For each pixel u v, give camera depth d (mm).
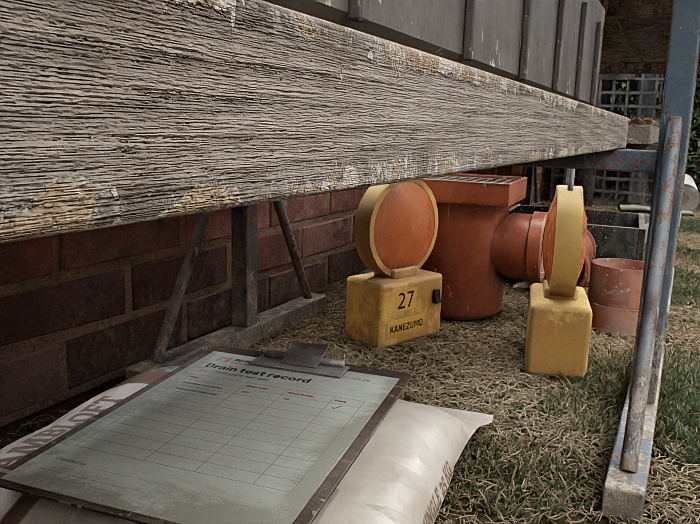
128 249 893
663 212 696
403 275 1083
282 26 129
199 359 716
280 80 130
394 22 198
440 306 1135
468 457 684
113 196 96
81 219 91
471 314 1217
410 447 568
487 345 1073
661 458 730
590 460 707
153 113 101
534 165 810
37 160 84
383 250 1046
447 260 1205
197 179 112
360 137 165
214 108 113
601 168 777
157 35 100
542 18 386
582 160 784
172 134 105
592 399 867
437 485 563
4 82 78
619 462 648
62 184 87
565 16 453
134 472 479
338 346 1073
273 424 564
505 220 1212
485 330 1187
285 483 471
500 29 306
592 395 893
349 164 161
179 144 107
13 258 738
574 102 448
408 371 972
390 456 542
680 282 1571
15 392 757
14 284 746
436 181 1172
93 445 517
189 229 999
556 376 943
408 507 495
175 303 899
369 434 553
